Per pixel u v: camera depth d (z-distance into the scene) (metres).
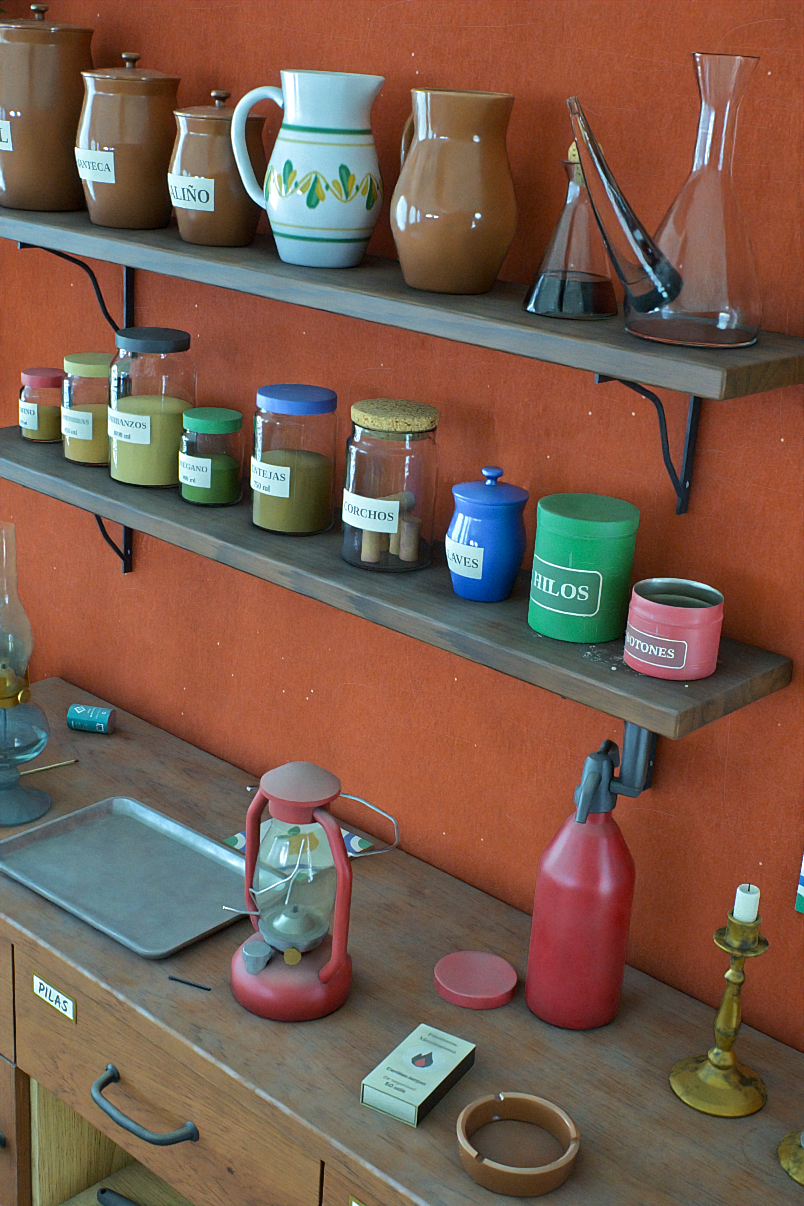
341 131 1.598
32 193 1.924
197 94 1.904
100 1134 1.949
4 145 1.901
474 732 1.815
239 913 1.737
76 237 1.797
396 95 1.696
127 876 1.826
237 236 1.745
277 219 1.635
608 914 1.556
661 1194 1.382
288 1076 1.503
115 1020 1.656
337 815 2.007
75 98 1.895
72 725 2.179
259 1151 1.530
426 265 1.521
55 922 1.729
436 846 1.897
